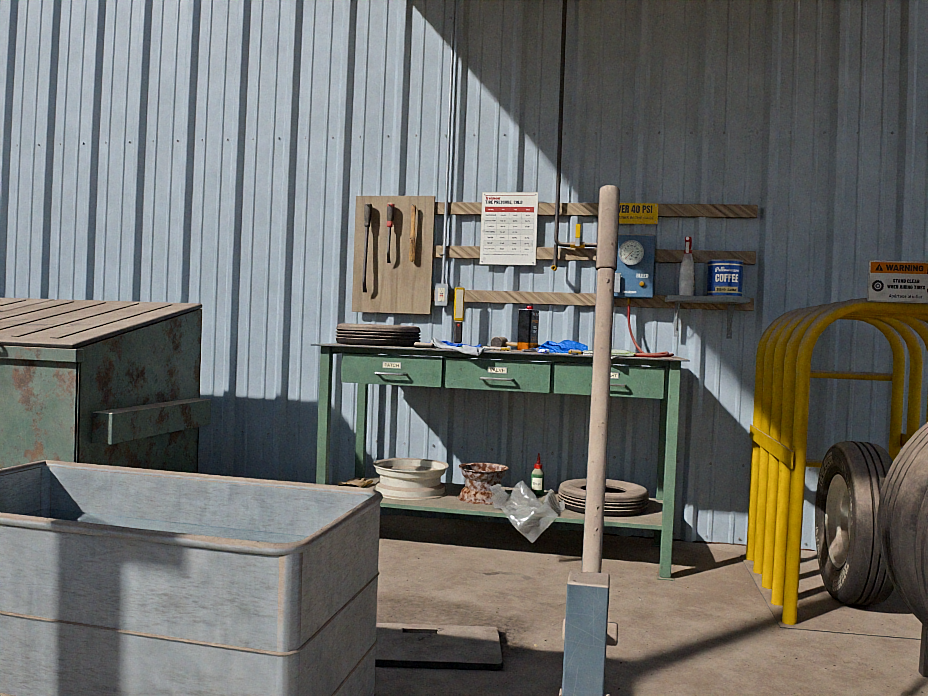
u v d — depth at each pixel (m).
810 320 2.787
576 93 3.766
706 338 3.688
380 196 3.945
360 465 3.910
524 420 3.862
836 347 3.551
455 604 2.745
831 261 3.545
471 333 3.913
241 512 1.842
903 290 2.537
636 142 3.718
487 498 3.409
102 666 1.371
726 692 2.106
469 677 2.156
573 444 3.819
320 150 4.065
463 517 3.928
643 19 3.697
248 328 4.153
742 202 3.647
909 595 2.033
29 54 4.422
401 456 3.994
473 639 2.368
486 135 3.889
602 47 3.764
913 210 3.495
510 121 3.859
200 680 1.332
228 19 4.163
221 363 4.192
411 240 3.880
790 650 2.411
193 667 1.335
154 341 3.269
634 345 3.725
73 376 2.810
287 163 4.070
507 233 3.830
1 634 1.415
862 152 3.533
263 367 4.138
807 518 3.603
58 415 2.825
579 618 1.091
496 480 3.443
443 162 3.934
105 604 1.368
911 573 1.998
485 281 3.898
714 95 3.666
